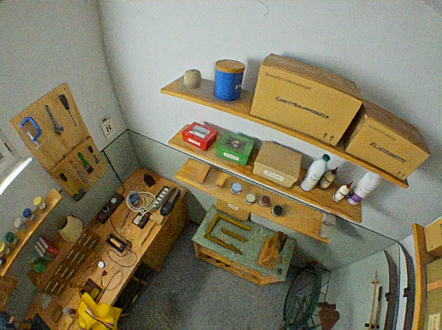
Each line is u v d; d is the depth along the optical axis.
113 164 1.467
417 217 0.776
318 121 0.560
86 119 1.046
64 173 0.996
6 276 0.586
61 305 0.883
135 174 1.771
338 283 1.489
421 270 0.430
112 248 1.276
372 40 0.427
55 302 0.880
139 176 1.761
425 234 0.528
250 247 1.478
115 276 1.141
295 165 0.827
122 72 1.026
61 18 0.564
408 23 0.312
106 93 1.116
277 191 1.199
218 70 0.621
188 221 2.292
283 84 0.524
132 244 1.326
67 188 1.052
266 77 0.530
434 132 0.478
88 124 1.078
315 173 0.751
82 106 0.976
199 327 1.574
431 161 0.554
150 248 1.454
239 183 1.190
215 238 1.505
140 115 1.263
